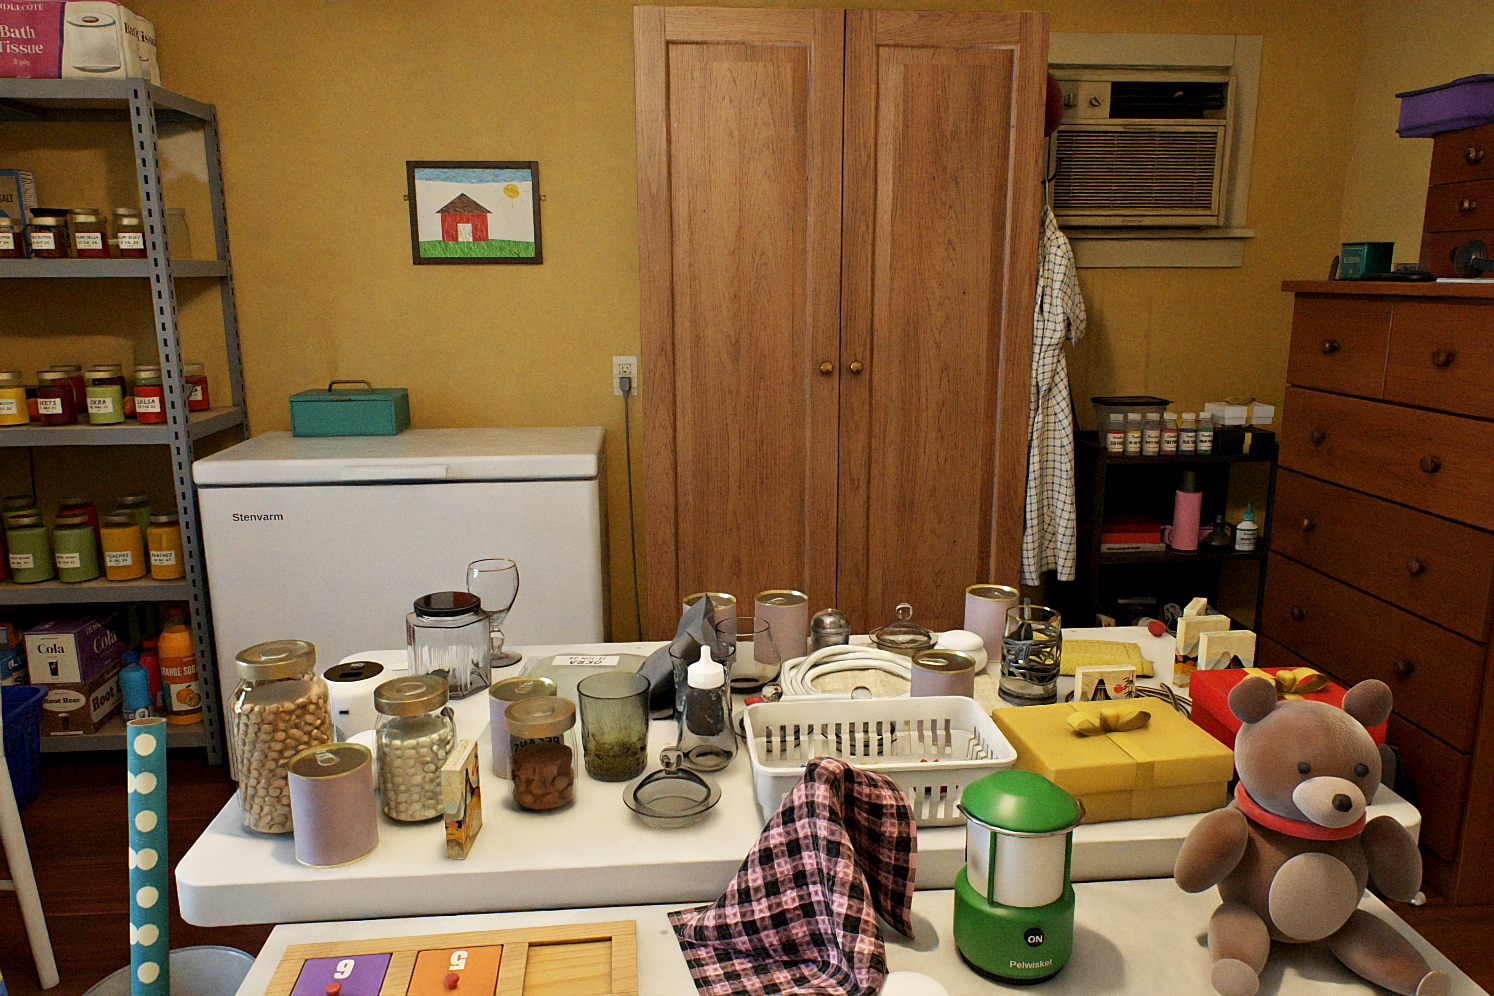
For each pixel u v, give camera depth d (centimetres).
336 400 283.5
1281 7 306.5
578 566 261.2
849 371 259.4
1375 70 304.4
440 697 105.0
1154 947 93.0
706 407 258.4
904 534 269.5
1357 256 255.2
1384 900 220.8
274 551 254.2
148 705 283.0
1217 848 88.4
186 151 290.3
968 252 255.8
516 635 263.6
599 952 91.9
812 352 257.6
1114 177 299.7
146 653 293.4
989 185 252.9
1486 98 225.2
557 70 293.9
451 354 307.7
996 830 85.0
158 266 255.1
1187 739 109.7
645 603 328.5
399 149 294.8
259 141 291.4
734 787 113.6
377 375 307.2
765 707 116.5
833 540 268.1
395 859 99.9
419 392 309.2
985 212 254.1
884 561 270.6
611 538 323.2
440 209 298.3
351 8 286.3
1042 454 270.3
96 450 305.1
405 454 256.7
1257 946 86.6
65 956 204.5
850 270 254.2
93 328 298.0
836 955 87.7
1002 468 267.9
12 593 268.9
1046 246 261.1
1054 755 106.2
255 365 303.8
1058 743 108.9
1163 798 106.7
